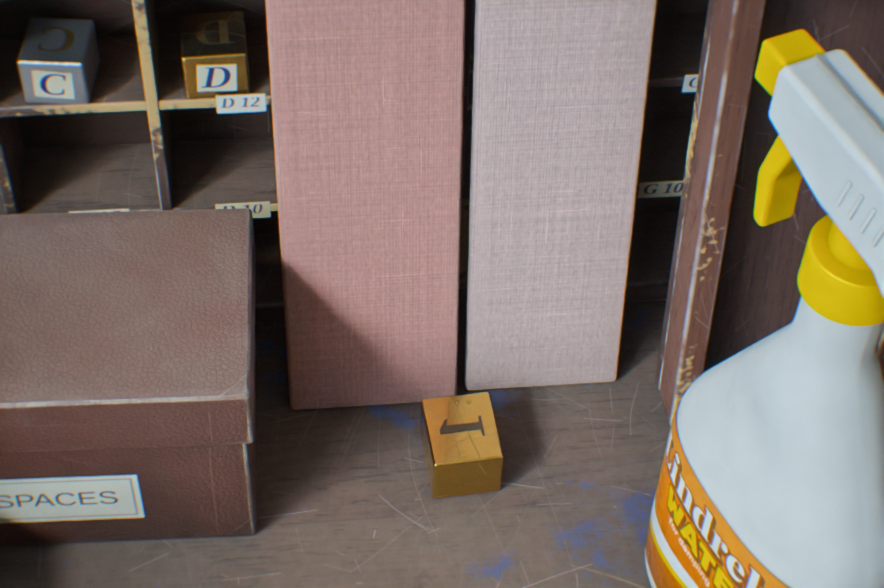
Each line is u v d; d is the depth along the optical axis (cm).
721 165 63.4
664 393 73.3
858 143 47.0
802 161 49.4
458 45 62.6
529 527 69.6
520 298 71.0
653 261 78.1
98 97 66.0
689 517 61.0
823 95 48.1
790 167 51.8
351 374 72.1
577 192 67.8
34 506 65.8
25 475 64.3
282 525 69.2
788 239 69.5
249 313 63.9
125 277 64.8
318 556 68.2
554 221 68.6
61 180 71.5
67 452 63.4
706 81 63.1
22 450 62.6
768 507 56.1
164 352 62.4
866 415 53.4
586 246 69.6
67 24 65.5
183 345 62.6
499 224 68.4
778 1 61.6
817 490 54.4
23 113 65.6
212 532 68.3
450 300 70.1
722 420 57.7
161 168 68.6
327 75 62.7
